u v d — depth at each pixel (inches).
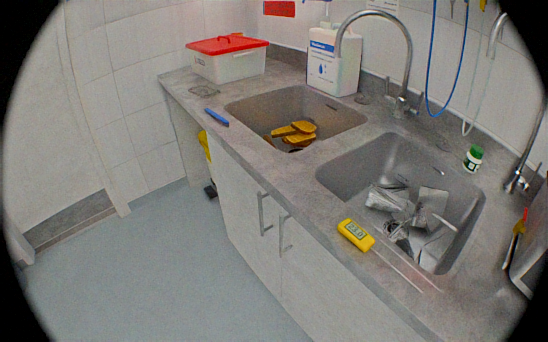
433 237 24.22
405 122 32.41
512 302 11.40
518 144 20.10
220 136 29.08
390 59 32.56
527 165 19.20
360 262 16.66
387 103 36.17
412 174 30.08
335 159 25.77
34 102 35.91
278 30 49.73
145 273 51.80
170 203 69.57
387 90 32.97
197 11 48.25
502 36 16.16
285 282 36.20
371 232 18.60
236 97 37.60
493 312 11.45
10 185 37.66
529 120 17.50
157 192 69.18
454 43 22.78
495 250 15.74
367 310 20.55
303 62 47.60
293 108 43.93
